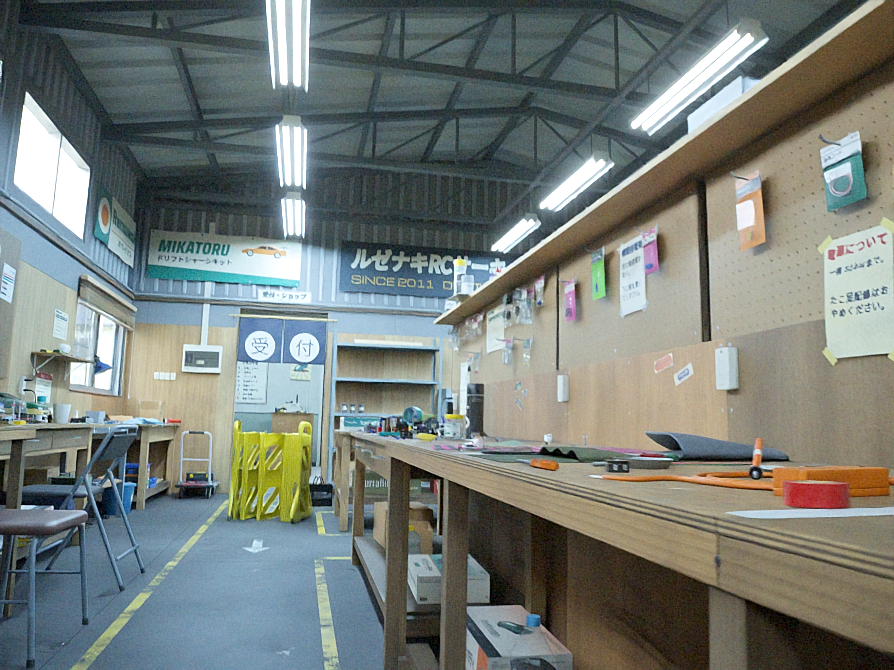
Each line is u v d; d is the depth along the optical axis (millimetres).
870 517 464
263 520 5384
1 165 3974
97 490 3287
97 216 5803
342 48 5410
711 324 1527
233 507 5385
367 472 5305
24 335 4459
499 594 2592
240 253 7519
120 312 6576
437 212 7877
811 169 1235
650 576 1729
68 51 4762
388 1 4573
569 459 1194
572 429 2285
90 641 2361
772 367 1317
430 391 7829
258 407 11692
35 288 4605
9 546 2528
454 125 7256
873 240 1085
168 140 5889
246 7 4349
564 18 5340
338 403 7581
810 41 5146
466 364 3814
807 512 487
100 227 5881
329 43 5227
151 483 6445
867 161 1105
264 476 5435
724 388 1429
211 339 7369
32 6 4050
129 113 5937
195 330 7344
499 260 8175
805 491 516
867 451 1078
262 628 2596
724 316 1480
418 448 1655
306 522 5345
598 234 2149
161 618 2674
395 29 5242
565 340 2388
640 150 7431
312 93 6037
